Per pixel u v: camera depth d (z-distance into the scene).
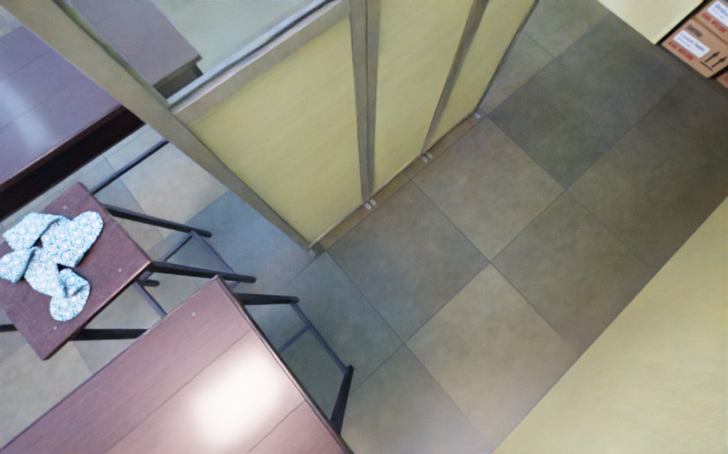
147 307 1.609
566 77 1.950
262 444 0.678
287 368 0.717
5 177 0.979
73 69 1.074
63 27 0.320
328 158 1.001
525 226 1.722
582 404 1.304
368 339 1.578
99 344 1.566
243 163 0.715
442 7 0.786
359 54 0.689
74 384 1.522
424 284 1.644
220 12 2.053
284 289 1.634
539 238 1.706
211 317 0.740
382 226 1.717
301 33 0.538
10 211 1.141
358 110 0.880
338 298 1.625
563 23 2.048
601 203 1.756
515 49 1.997
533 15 2.062
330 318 1.601
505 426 1.489
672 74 1.960
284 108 0.666
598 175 1.796
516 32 1.312
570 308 1.620
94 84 1.060
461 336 1.584
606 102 1.909
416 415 1.498
